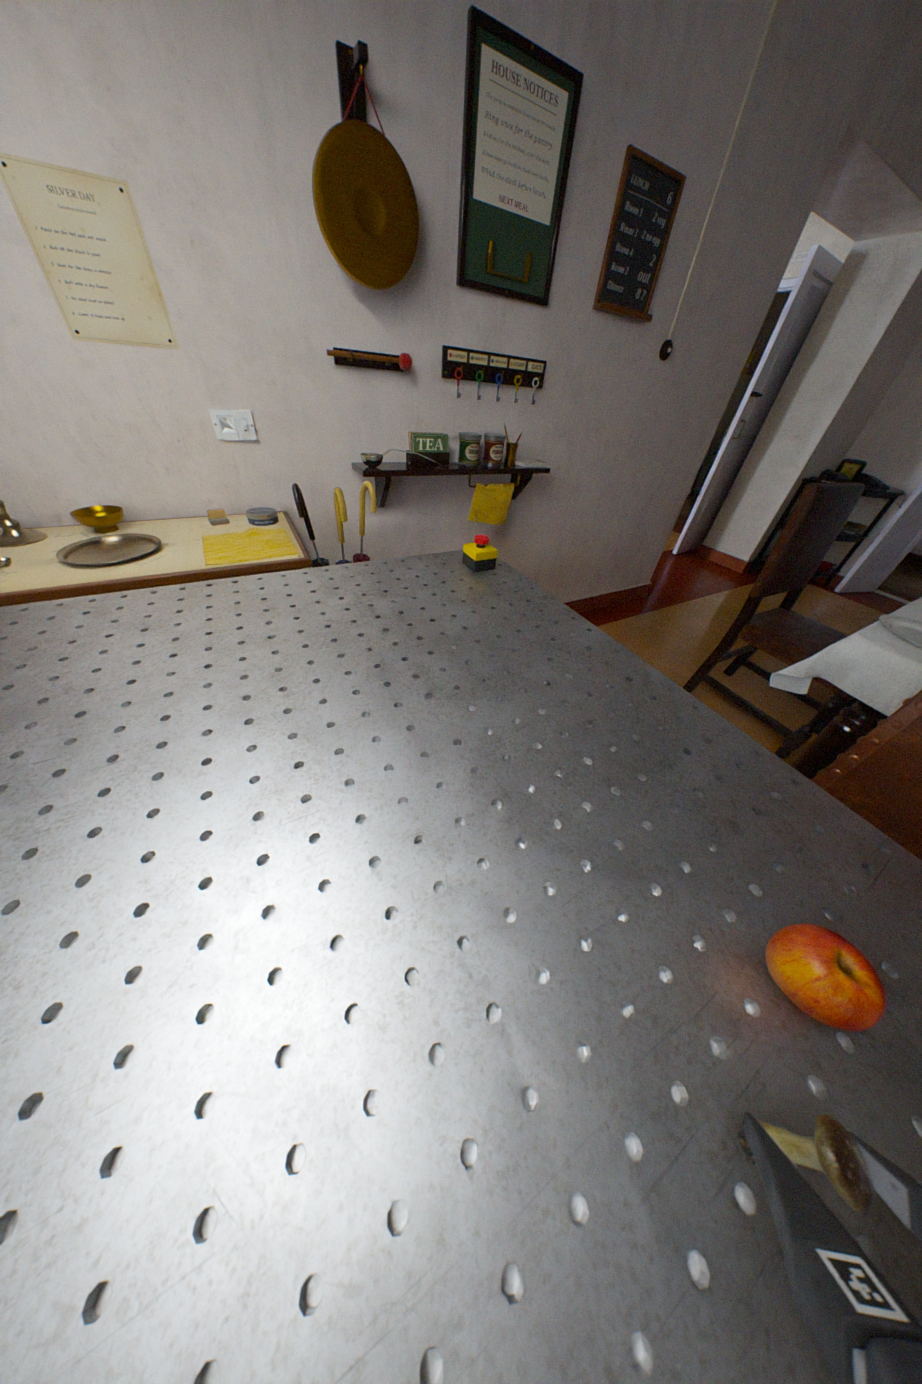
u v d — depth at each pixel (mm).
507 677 607
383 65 779
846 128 1337
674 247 1306
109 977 279
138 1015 264
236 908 322
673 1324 188
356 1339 179
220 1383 168
